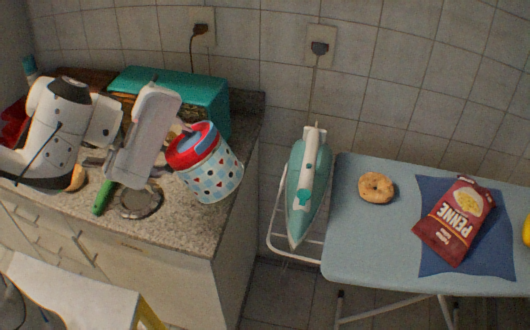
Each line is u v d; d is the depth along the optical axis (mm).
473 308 1430
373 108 955
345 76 906
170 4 855
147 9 877
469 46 738
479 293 638
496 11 640
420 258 707
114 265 979
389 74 867
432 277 671
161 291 1026
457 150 977
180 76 834
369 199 805
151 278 963
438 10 702
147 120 598
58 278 713
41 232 1013
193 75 837
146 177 640
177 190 829
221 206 800
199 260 784
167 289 995
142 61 1012
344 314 1470
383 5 739
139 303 715
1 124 950
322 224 1387
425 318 1428
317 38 838
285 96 997
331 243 738
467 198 735
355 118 994
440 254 702
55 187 446
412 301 1148
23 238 1180
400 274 681
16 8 870
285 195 832
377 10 752
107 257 947
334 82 927
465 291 642
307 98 985
